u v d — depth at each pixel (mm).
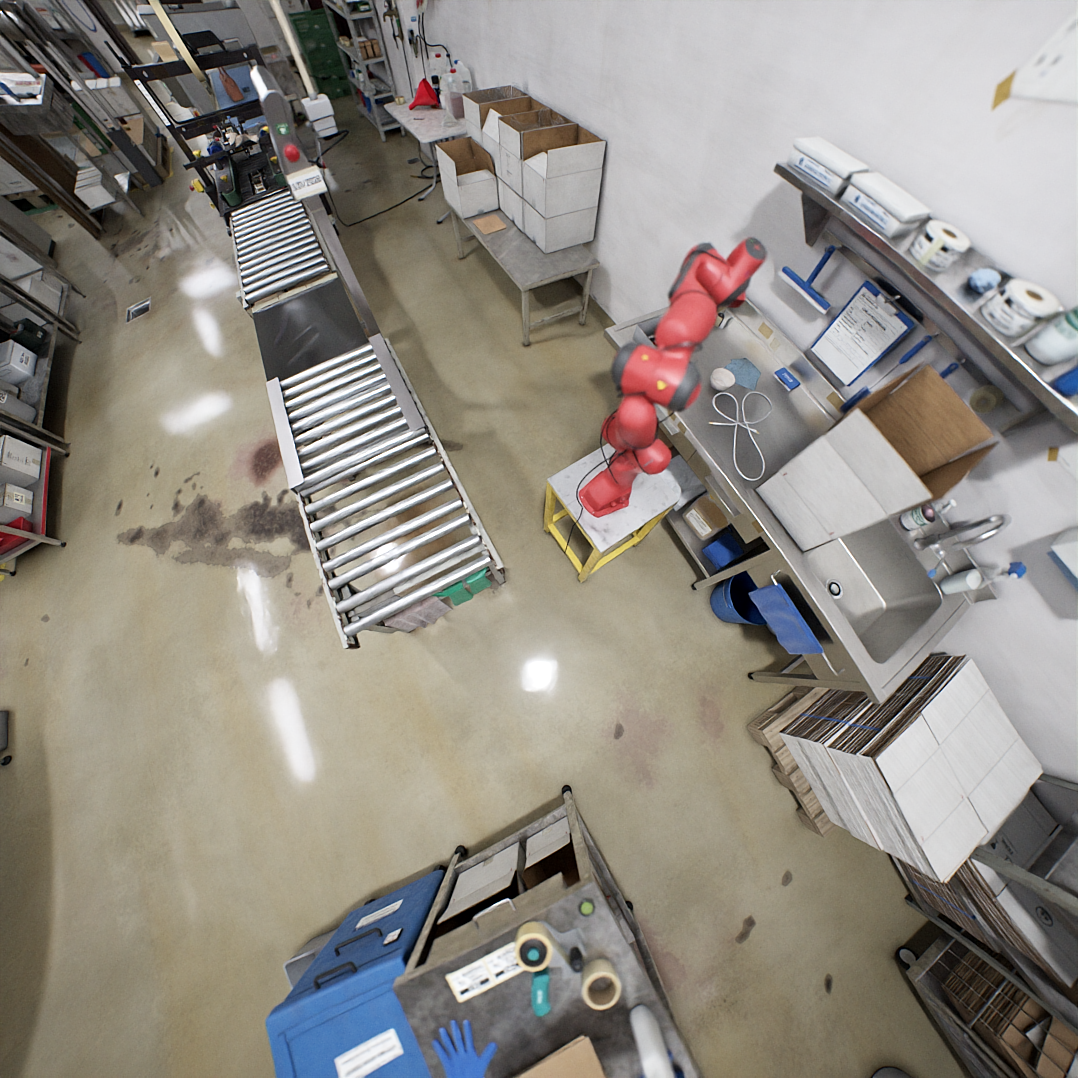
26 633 1773
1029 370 615
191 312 2711
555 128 1697
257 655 1777
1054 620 878
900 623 1171
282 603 1873
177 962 1274
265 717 1674
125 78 5271
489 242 2170
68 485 2132
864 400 786
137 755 1579
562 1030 714
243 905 1374
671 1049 693
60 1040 1194
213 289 2810
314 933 1351
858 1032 1196
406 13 2362
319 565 1208
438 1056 690
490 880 1154
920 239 713
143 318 2719
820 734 1305
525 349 2488
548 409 2307
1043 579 873
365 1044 784
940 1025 1119
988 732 1007
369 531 2017
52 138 4366
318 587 1905
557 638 1825
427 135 2277
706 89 1096
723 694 1729
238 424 2280
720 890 1426
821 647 1143
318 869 1449
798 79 855
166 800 1515
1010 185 639
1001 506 924
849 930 1329
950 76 644
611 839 1514
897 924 1325
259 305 1726
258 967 1285
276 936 1336
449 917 994
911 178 767
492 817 1547
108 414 2344
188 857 1431
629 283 2120
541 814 1552
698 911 1398
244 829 1493
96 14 4840
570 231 2057
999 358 655
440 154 2055
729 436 1310
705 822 1532
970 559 1051
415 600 1156
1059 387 594
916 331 956
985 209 681
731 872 1452
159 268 2986
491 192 2189
